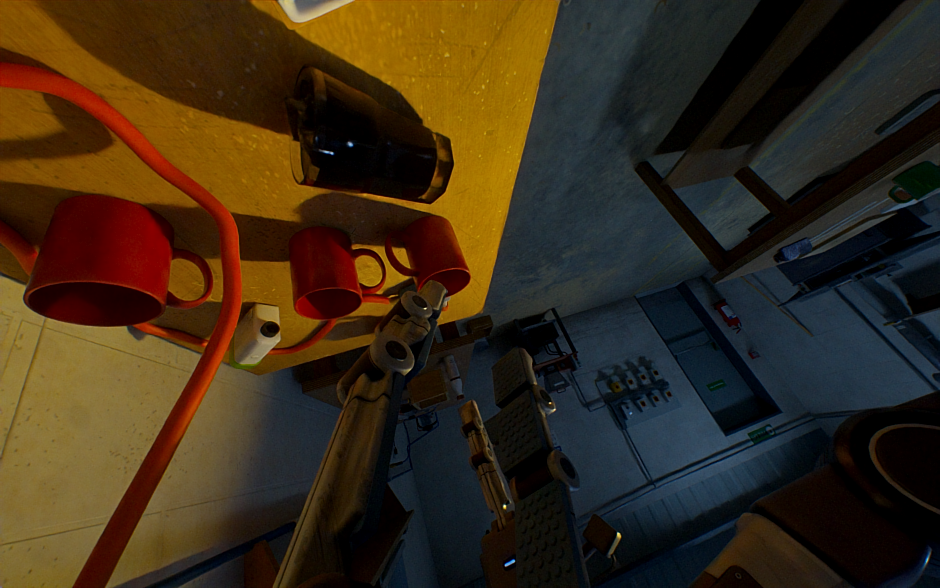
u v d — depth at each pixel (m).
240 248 0.380
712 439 3.716
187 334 0.491
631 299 4.586
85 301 0.285
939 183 0.920
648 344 4.259
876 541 0.203
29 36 0.187
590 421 3.750
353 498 0.061
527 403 0.144
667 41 1.243
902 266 2.829
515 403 0.152
